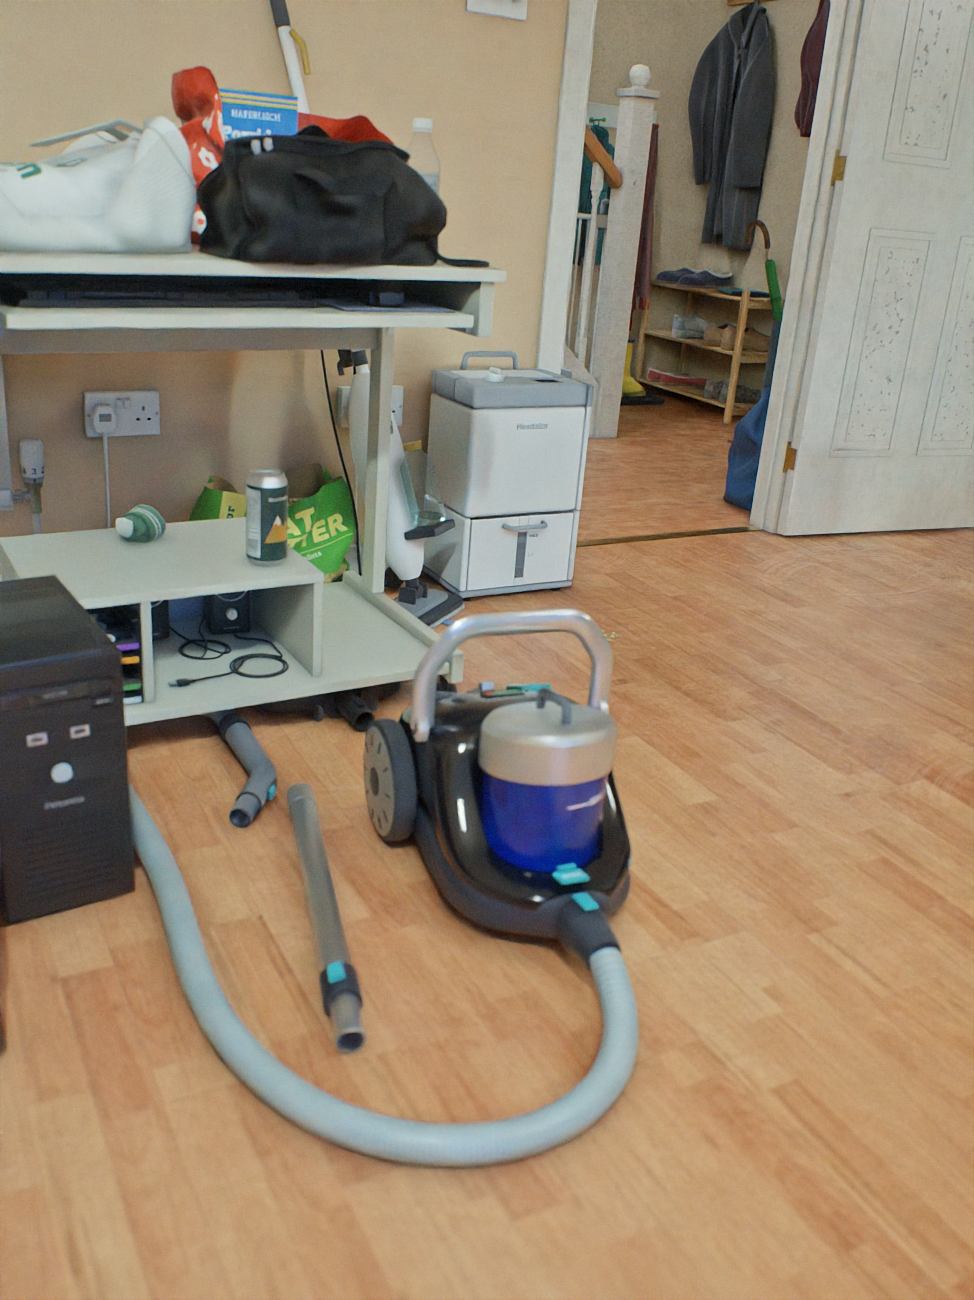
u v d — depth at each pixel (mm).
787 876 1622
